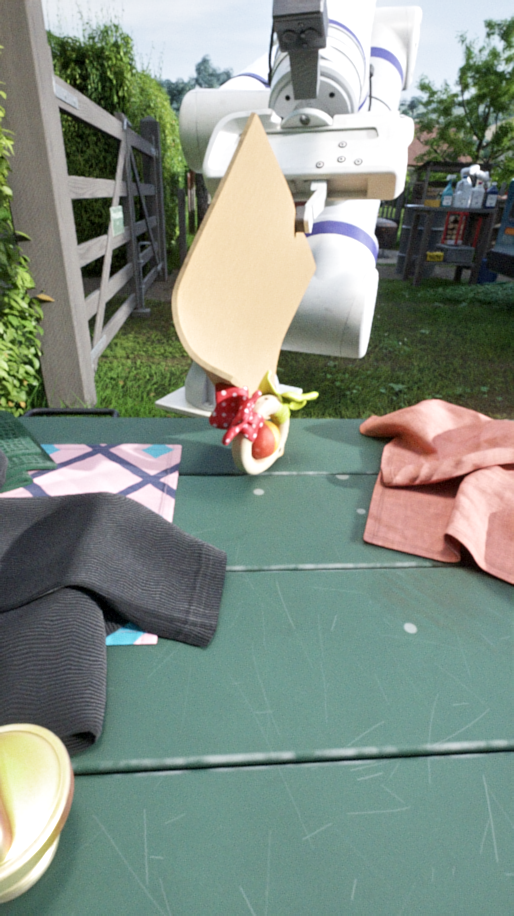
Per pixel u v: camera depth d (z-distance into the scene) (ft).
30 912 0.538
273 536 1.147
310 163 1.470
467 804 0.653
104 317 10.522
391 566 1.078
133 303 9.905
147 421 1.684
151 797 0.645
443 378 7.735
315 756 0.706
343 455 1.521
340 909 0.551
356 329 2.573
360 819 0.632
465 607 0.970
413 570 1.061
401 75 3.051
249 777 0.672
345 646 0.874
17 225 4.843
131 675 0.805
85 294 12.129
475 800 0.658
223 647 0.862
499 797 0.662
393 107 2.976
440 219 17.275
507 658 0.865
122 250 15.091
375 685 0.807
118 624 0.883
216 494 1.296
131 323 10.152
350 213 2.723
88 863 0.579
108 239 7.519
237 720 0.744
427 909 0.554
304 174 1.470
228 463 1.447
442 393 7.185
